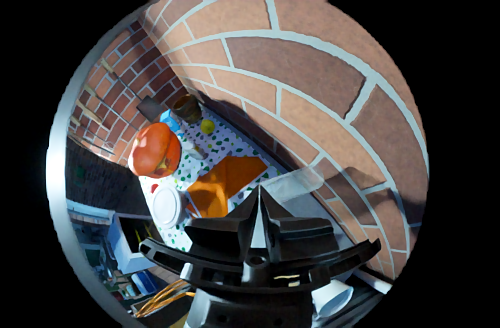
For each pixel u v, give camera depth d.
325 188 0.253
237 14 0.053
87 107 0.157
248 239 0.075
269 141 0.347
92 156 0.963
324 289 0.164
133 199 1.754
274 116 0.229
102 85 0.171
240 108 0.321
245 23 0.068
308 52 0.065
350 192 0.167
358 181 0.132
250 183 0.404
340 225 0.285
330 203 0.273
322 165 0.208
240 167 0.423
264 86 0.175
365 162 0.101
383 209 0.084
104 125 0.323
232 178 0.421
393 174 0.053
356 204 0.163
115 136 0.426
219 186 0.409
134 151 0.333
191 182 0.463
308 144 0.205
